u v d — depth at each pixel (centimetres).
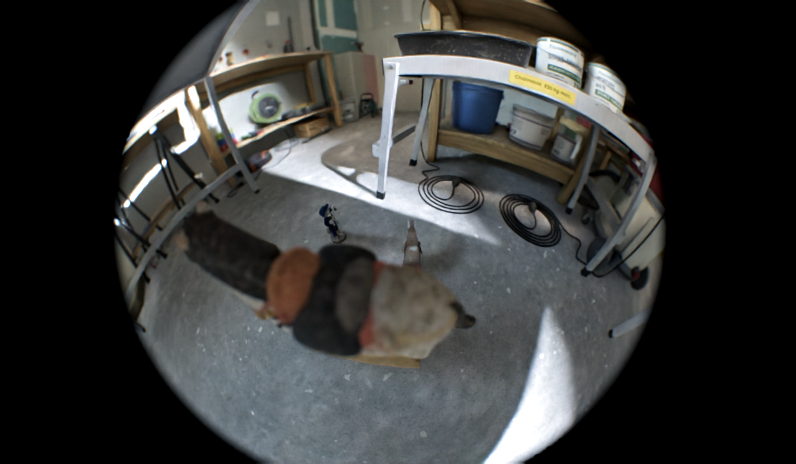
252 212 68.8
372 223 58.6
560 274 37.8
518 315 32.8
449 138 74.9
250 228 60.9
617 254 25.1
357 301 10.7
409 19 106.0
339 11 94.5
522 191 68.5
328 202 68.6
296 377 25.8
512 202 63.0
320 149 117.2
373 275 13.0
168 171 56.5
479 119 64.5
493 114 62.0
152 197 46.7
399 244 51.7
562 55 13.0
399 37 25.1
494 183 73.2
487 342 30.0
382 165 54.8
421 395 23.7
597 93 13.4
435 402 22.2
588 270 32.4
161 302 28.7
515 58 18.0
